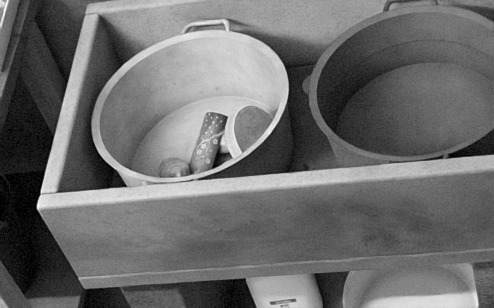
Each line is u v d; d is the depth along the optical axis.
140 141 2.397
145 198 2.006
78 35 2.502
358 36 2.233
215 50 2.339
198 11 2.341
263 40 2.388
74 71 2.264
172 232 2.072
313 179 1.941
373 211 1.975
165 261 2.144
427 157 1.980
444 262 2.073
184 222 2.046
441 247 2.039
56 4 2.437
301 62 2.428
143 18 2.368
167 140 2.386
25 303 2.236
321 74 2.181
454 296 2.572
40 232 2.661
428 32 2.251
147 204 2.014
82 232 2.095
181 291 2.323
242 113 2.269
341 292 2.654
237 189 1.968
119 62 2.457
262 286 2.481
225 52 2.335
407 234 2.018
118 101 2.313
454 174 1.884
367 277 2.635
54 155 2.126
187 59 2.361
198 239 2.081
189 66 2.374
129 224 2.064
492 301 2.243
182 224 2.051
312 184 1.938
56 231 2.099
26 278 2.538
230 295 2.697
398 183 1.913
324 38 2.369
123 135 2.337
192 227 2.055
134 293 2.328
